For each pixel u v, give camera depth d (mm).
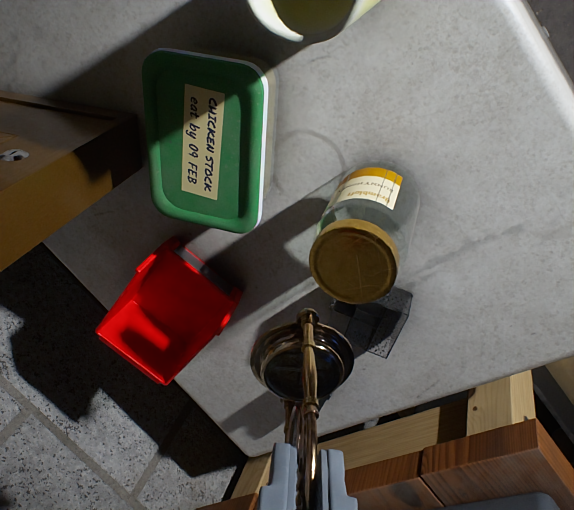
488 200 496
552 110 441
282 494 223
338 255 420
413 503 703
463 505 667
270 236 587
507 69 435
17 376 822
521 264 519
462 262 536
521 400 747
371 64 464
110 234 655
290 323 327
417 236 536
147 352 663
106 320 632
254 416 753
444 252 536
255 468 998
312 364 290
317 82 485
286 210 564
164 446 967
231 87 438
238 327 673
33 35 545
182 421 1019
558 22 1134
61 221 477
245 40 485
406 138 488
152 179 505
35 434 807
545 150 459
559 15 1127
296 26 337
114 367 956
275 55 484
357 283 428
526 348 566
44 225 456
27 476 774
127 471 892
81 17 520
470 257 531
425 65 452
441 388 628
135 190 609
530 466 609
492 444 636
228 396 747
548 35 1056
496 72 439
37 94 581
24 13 535
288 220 570
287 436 339
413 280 563
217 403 762
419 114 474
